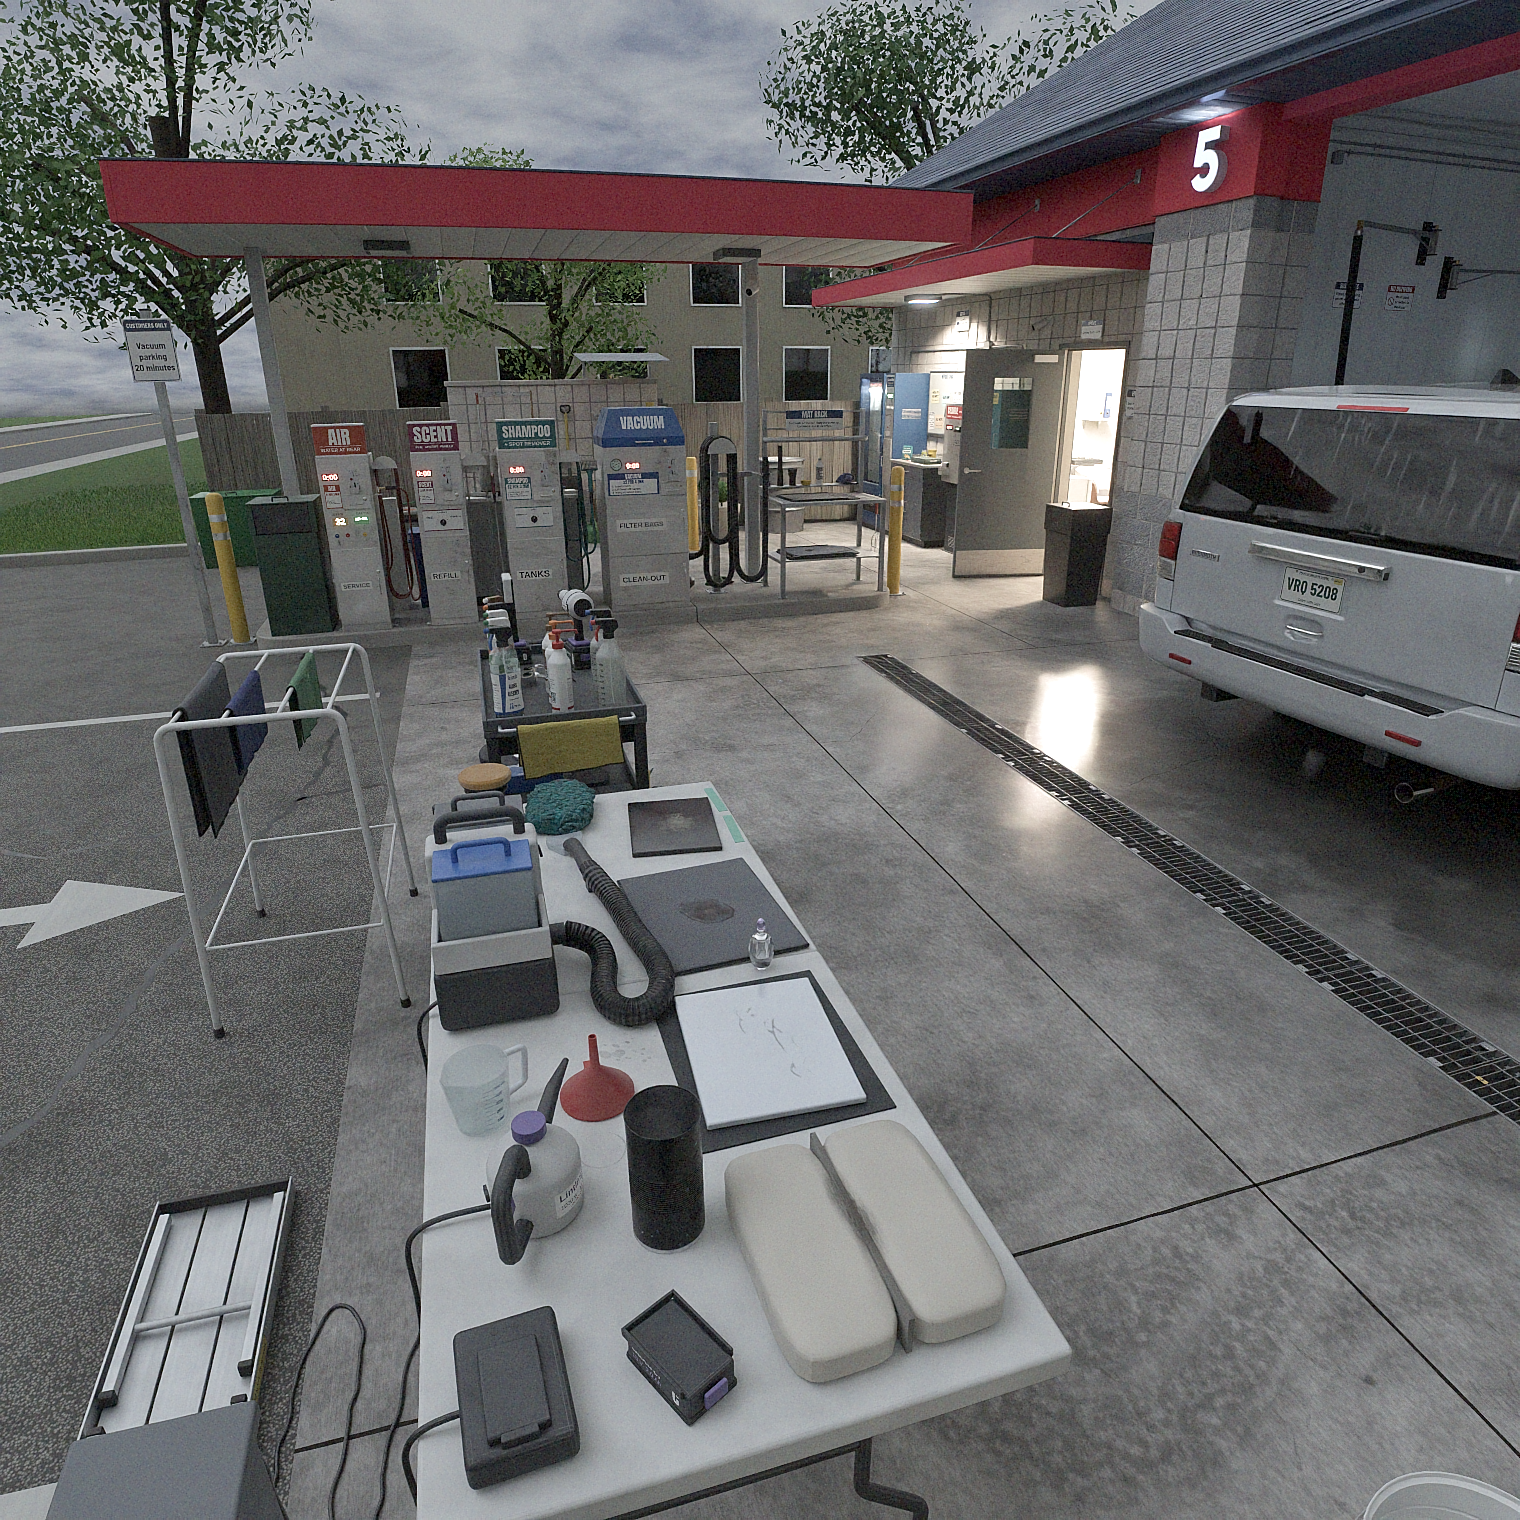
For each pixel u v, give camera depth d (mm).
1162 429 7186
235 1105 2567
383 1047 2797
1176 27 8581
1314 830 4095
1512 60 4655
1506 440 3302
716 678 6191
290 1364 1878
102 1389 1775
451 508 6816
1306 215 6298
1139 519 7558
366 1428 1761
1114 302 7830
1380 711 3689
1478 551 3362
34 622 7816
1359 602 3789
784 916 2044
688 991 1816
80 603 8474
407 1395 1822
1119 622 7540
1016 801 4401
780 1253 1191
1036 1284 2049
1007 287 9063
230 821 4233
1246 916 3476
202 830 2744
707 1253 1268
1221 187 6310
